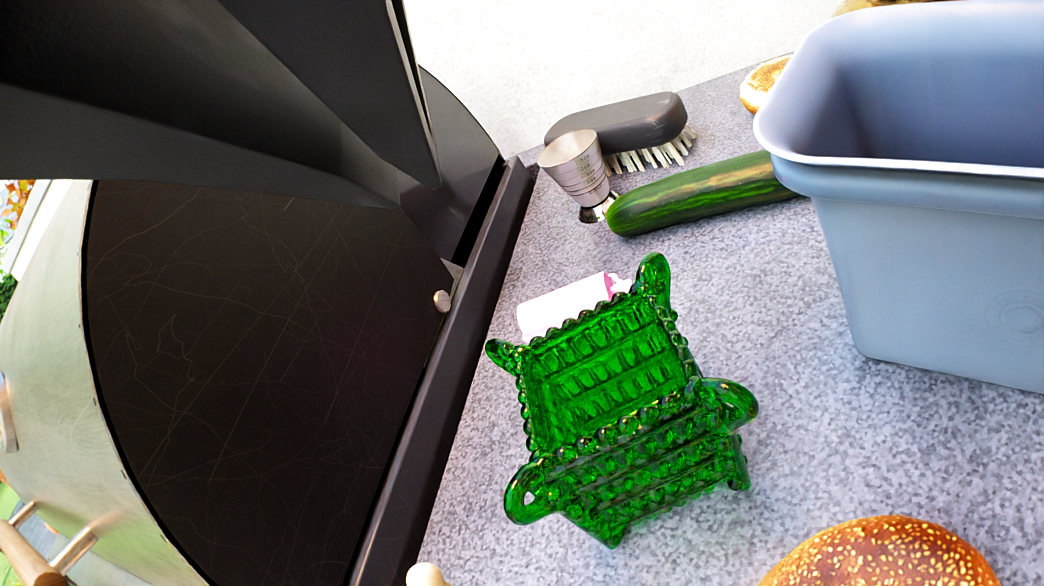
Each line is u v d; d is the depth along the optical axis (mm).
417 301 384
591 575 239
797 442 229
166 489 199
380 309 349
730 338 295
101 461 198
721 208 357
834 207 177
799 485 215
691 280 346
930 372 210
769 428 243
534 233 500
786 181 176
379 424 324
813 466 217
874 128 226
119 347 196
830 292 276
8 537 338
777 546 201
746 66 524
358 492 295
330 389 297
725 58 524
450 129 498
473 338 424
